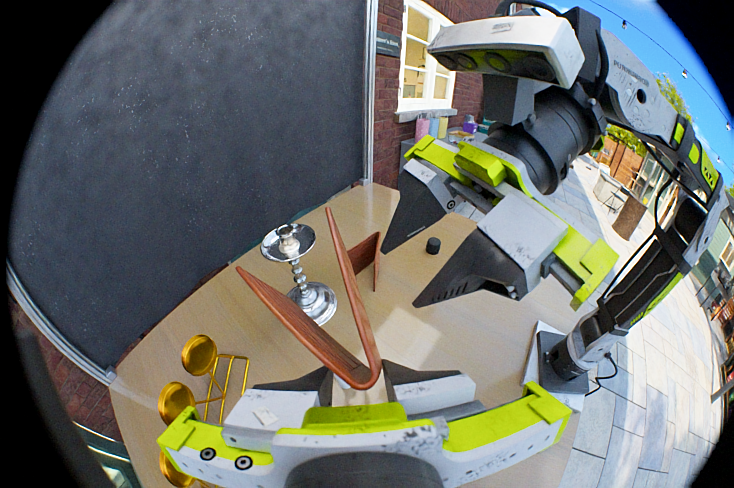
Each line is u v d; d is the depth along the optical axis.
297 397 0.087
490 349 0.425
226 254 0.557
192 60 0.219
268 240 0.366
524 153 0.106
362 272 0.567
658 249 0.151
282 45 0.369
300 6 0.308
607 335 0.231
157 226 0.345
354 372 0.129
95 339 0.214
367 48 0.539
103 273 0.235
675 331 1.156
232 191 0.506
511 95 0.085
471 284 0.125
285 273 0.553
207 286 0.503
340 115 0.667
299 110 0.542
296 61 0.432
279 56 0.386
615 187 3.187
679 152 0.050
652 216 3.719
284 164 0.605
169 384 0.205
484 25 0.061
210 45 0.231
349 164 0.848
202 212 0.443
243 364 0.374
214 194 0.452
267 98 0.430
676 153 0.054
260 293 0.120
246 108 0.399
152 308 0.377
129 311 0.319
